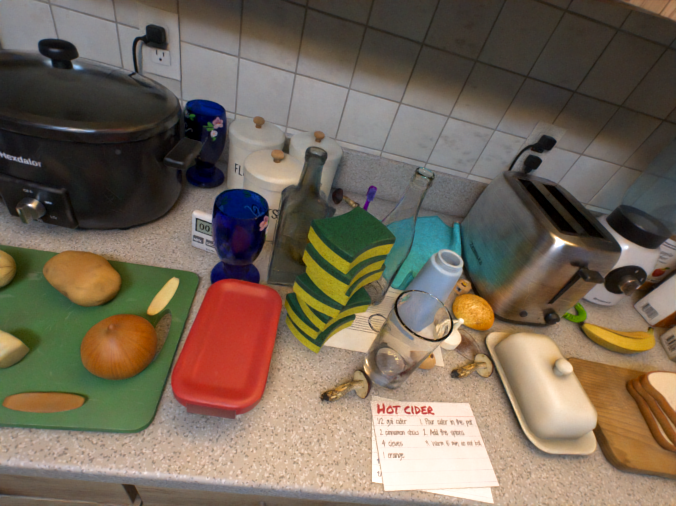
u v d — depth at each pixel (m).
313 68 0.664
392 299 0.605
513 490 0.424
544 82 0.676
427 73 0.667
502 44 0.632
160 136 0.497
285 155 0.602
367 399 0.461
